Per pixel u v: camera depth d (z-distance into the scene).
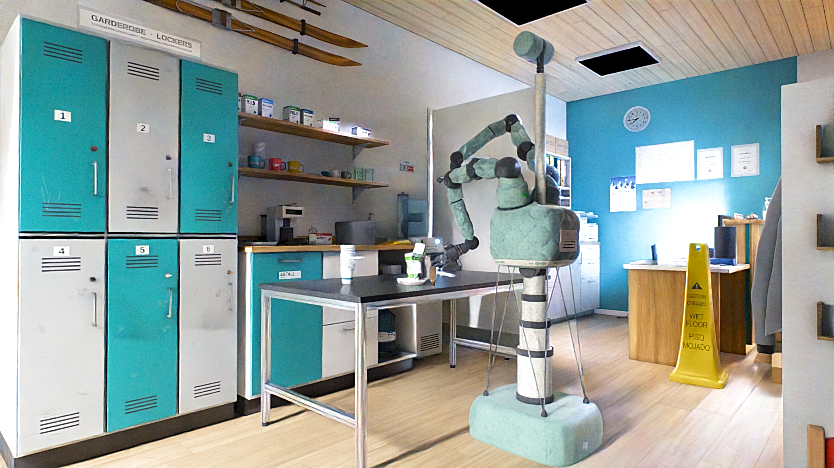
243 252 2.581
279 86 3.280
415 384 3.126
